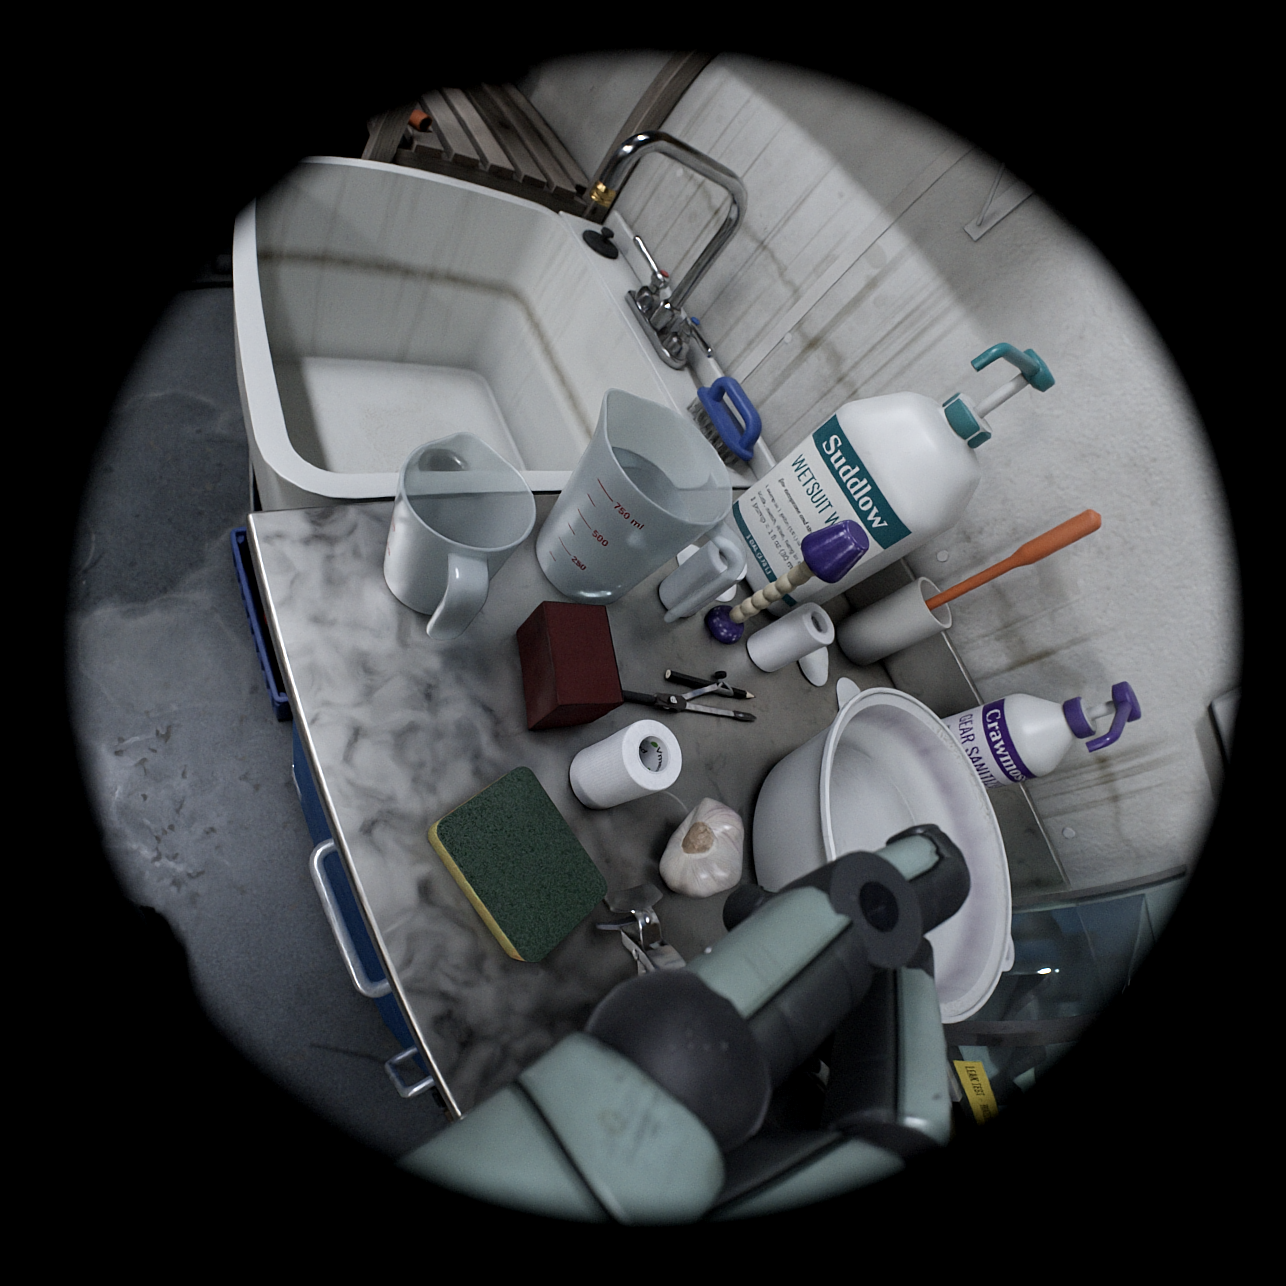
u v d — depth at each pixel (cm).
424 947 26.4
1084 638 50.1
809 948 6.2
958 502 44.4
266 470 46.5
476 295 83.5
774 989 5.7
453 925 27.7
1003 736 47.7
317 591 31.1
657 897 32.1
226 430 116.9
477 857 27.2
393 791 29.0
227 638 100.6
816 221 60.5
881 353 59.2
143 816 79.4
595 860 34.1
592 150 84.4
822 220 59.9
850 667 61.6
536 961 26.5
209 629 99.1
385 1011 70.3
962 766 47.2
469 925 28.2
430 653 33.7
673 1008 5.2
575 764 35.2
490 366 96.4
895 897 7.2
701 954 6.5
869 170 53.9
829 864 7.4
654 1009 5.2
